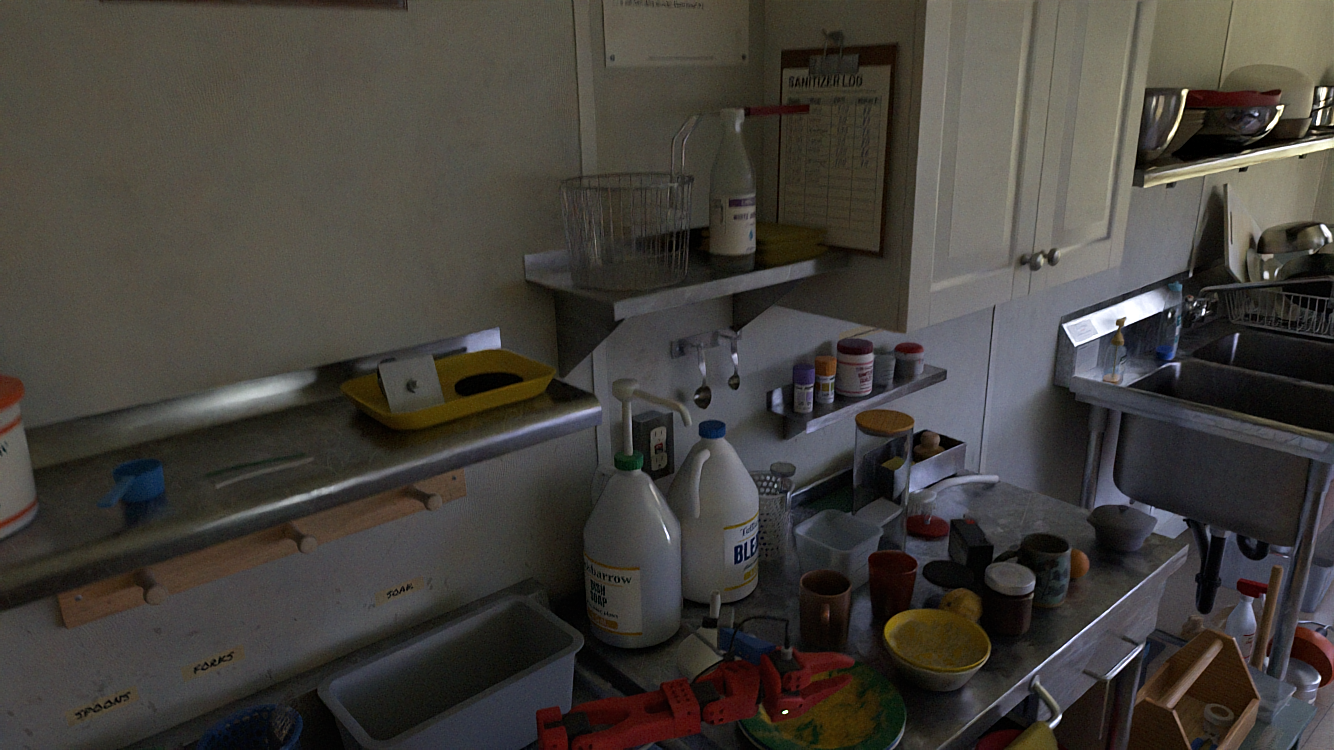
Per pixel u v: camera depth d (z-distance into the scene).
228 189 1.045
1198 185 2.893
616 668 1.363
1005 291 1.618
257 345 1.106
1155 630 2.531
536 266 1.336
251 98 1.039
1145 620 1.630
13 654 1.010
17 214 0.922
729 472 1.474
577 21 1.287
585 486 1.501
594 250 1.398
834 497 1.872
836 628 1.388
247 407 1.113
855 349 1.773
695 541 1.481
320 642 1.252
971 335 2.194
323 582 1.234
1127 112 1.770
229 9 1.004
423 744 1.102
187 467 0.971
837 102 1.429
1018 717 2.063
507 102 1.250
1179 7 2.519
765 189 1.607
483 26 1.202
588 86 1.324
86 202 0.958
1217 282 3.091
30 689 1.029
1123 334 2.655
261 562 1.155
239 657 1.180
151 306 1.021
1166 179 2.002
